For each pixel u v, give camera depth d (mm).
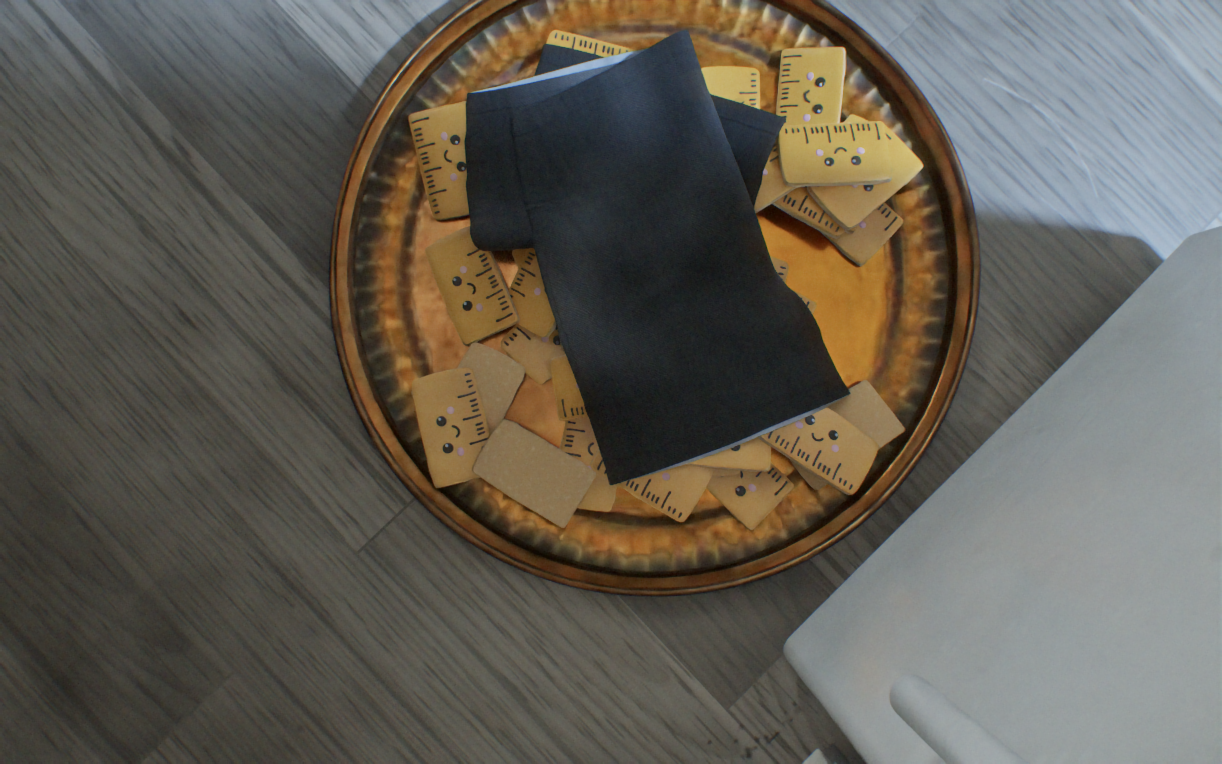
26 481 883
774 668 887
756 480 882
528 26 912
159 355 893
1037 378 909
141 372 892
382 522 888
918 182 910
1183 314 736
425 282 901
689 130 863
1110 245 918
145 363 893
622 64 887
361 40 916
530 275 878
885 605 734
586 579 861
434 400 862
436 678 880
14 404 888
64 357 891
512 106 891
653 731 881
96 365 892
